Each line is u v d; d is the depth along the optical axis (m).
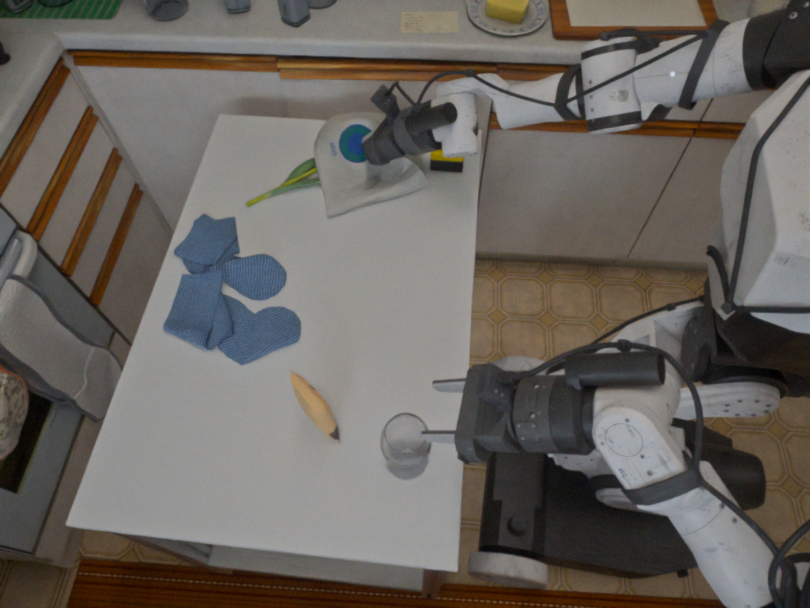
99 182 1.534
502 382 0.621
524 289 2.006
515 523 1.387
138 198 1.735
